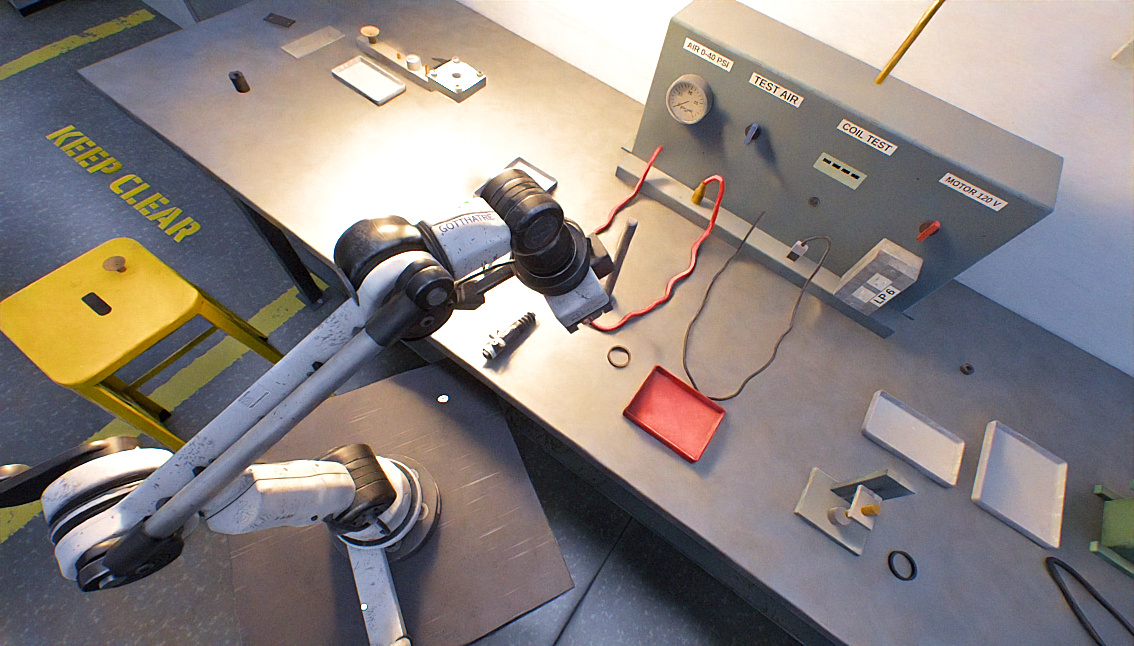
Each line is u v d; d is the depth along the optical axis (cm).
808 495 68.1
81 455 31.0
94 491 29.4
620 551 144.8
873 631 61.6
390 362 164.5
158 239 175.7
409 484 65.6
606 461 67.9
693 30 71.9
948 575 66.4
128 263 99.7
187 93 91.8
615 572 141.8
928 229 70.3
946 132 66.9
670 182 93.2
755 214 88.6
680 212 92.5
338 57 103.0
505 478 78.3
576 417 70.5
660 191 91.8
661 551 146.4
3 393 143.3
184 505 25.7
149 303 96.0
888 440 75.1
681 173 92.0
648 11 94.7
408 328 25.5
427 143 93.8
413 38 109.7
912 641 61.7
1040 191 63.0
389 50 102.7
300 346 28.3
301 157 87.8
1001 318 91.4
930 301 91.1
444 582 69.9
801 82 68.4
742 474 69.6
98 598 122.8
